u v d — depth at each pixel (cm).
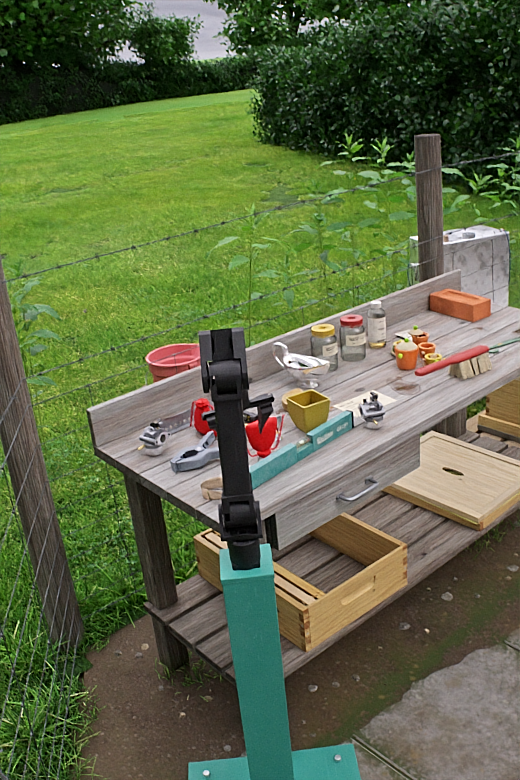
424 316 283.5
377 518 262.8
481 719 207.5
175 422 214.5
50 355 522.1
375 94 1131.0
